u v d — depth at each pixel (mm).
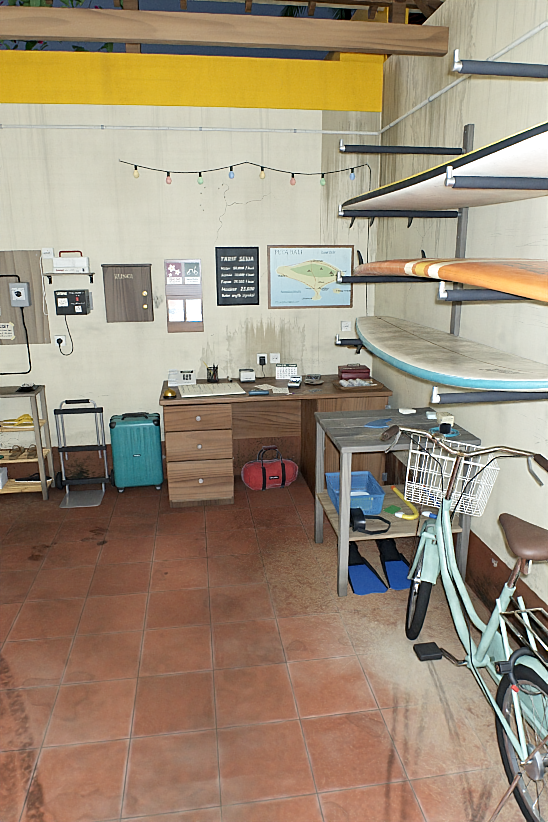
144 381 4013
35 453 3852
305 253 3924
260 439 4252
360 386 3670
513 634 2417
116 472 3905
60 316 3815
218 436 3588
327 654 2346
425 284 3188
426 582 2199
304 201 3845
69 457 4080
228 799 1709
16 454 3838
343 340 2738
